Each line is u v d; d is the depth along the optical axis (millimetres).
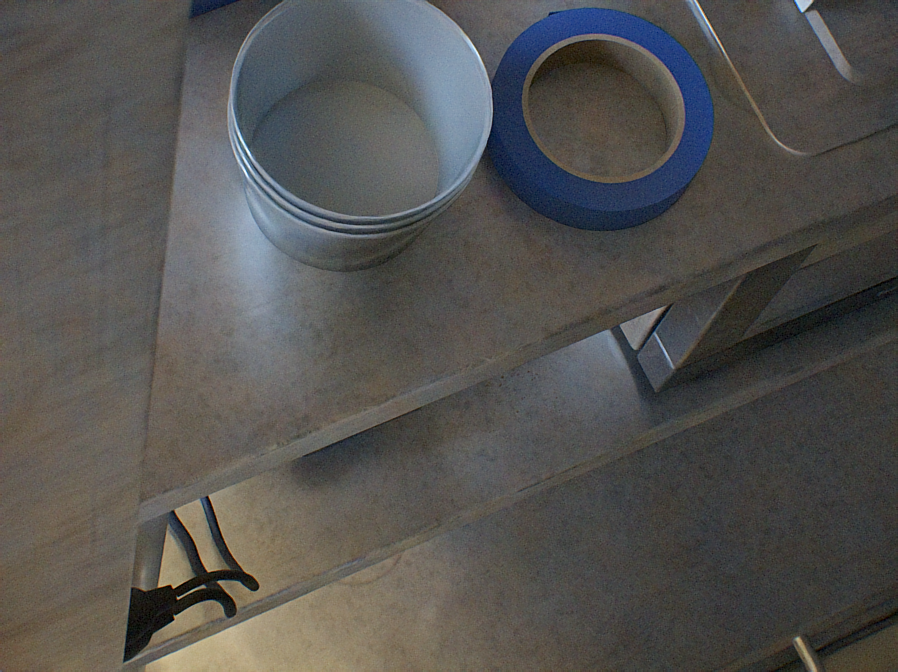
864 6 1129
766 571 1808
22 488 651
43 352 552
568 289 1050
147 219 502
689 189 1081
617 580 1786
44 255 494
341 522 1342
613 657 1761
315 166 1056
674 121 1075
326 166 1057
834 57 1117
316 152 1059
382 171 1060
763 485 1836
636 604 1781
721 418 1854
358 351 1023
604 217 1049
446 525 1359
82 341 558
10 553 711
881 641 1931
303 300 1028
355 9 1092
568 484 1811
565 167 1047
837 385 1881
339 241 1043
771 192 1086
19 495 657
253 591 1317
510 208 1062
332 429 1012
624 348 1413
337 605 1744
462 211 1058
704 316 1273
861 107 1109
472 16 1100
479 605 1761
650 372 1382
